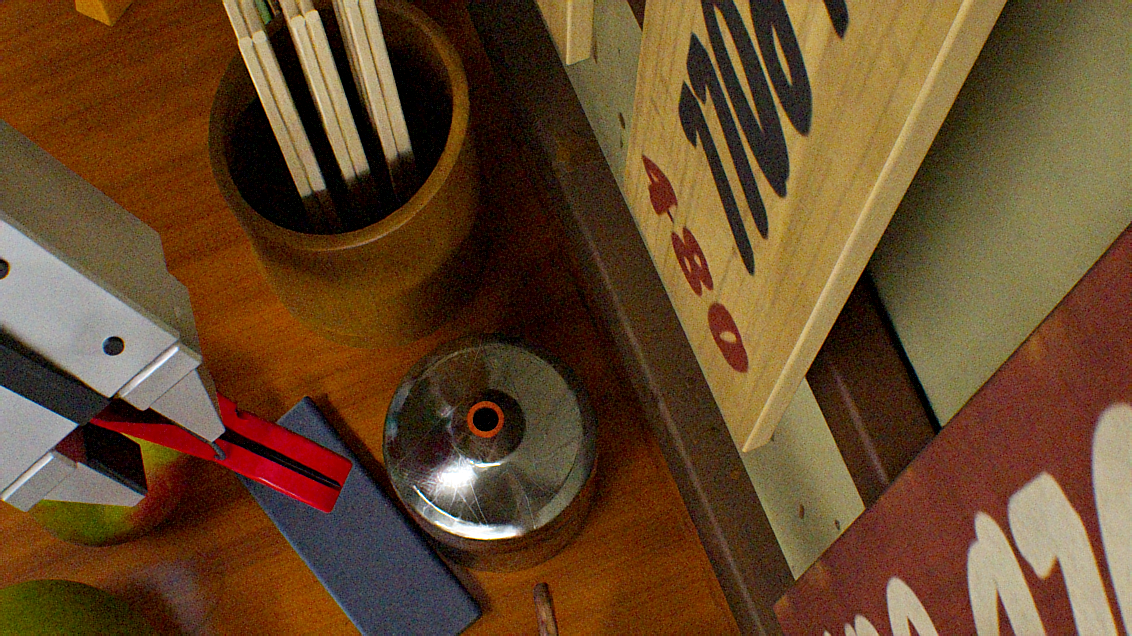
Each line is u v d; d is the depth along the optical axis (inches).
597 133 23.88
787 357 12.15
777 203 10.89
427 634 25.74
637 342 23.25
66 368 17.99
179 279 27.72
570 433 23.46
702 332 14.67
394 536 26.10
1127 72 7.92
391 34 23.96
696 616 26.03
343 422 26.99
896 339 13.61
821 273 10.52
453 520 23.19
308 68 19.82
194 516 26.55
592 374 27.19
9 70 28.92
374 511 26.22
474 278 27.14
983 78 9.76
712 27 10.78
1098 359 6.20
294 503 26.41
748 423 14.24
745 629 23.07
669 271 15.06
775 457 20.41
